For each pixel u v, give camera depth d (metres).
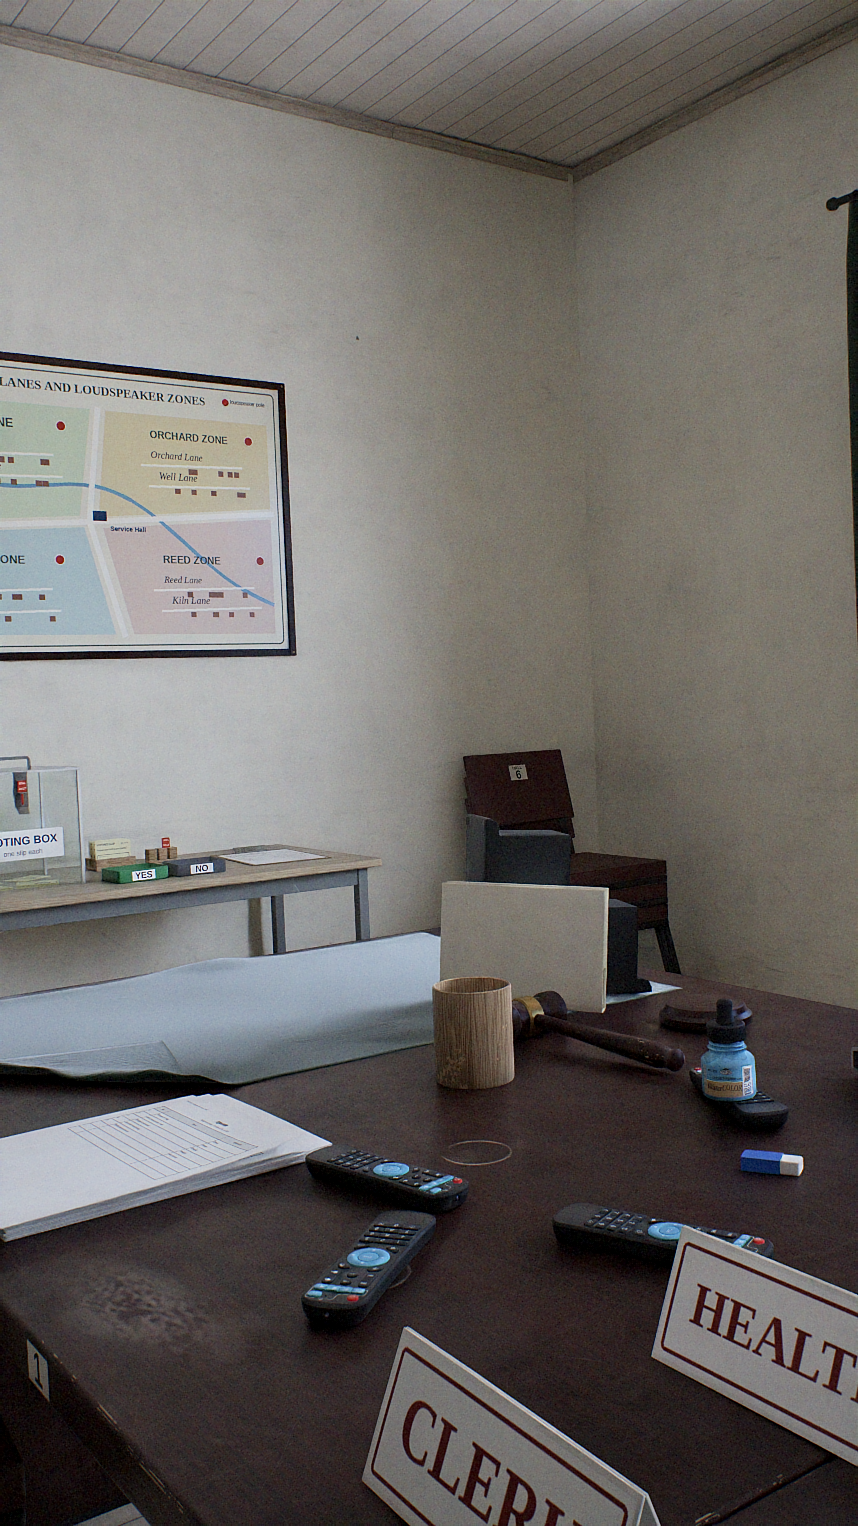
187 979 2.008
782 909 4.126
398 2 3.520
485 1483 0.620
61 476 3.661
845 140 3.778
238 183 3.969
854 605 3.845
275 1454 0.722
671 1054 1.404
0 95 3.564
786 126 3.944
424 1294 0.910
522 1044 1.556
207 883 3.281
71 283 3.681
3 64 3.568
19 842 3.185
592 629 4.769
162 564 3.833
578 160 4.616
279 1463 0.713
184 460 3.869
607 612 4.699
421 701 4.362
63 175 3.665
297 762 4.100
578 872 3.995
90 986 1.979
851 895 3.910
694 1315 0.794
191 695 3.897
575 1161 1.158
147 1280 0.950
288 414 4.072
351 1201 1.086
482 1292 0.909
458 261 4.432
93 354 3.719
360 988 1.895
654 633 4.515
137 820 3.804
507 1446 0.617
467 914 1.703
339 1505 0.673
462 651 4.455
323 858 3.599
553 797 4.497
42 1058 1.571
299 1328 0.868
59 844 3.244
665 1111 1.285
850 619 3.859
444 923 1.711
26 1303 0.921
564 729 4.712
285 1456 0.719
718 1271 0.791
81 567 3.696
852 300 3.616
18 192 3.595
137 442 3.786
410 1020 1.692
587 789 4.776
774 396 4.039
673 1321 0.805
